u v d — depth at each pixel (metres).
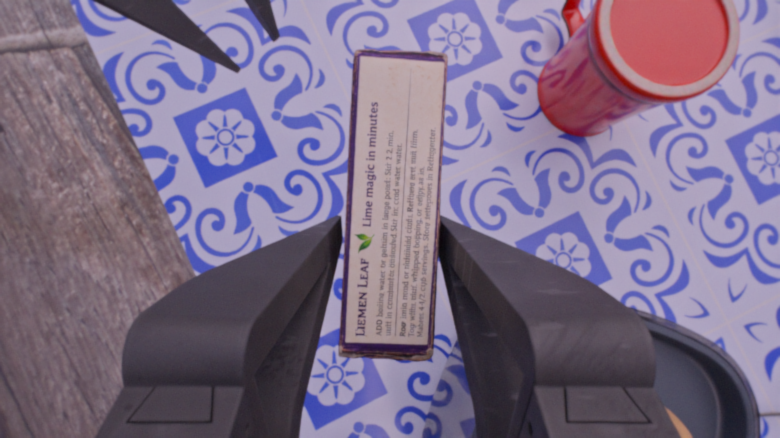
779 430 0.376
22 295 0.341
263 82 0.368
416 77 0.124
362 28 0.378
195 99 0.362
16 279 0.342
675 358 0.219
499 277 0.092
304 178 0.364
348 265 0.125
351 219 0.125
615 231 0.380
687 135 0.392
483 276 0.095
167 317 0.074
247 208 0.358
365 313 0.126
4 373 0.336
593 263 0.376
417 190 0.126
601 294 0.082
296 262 0.101
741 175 0.392
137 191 0.354
